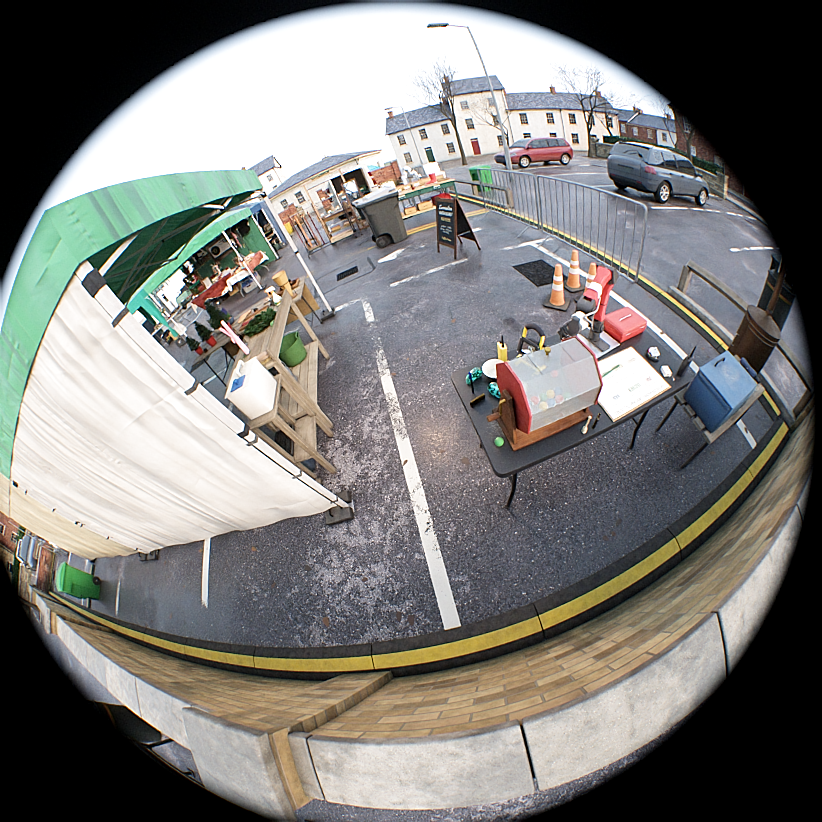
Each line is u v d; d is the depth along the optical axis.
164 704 0.478
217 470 1.284
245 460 1.246
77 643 0.702
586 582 1.148
